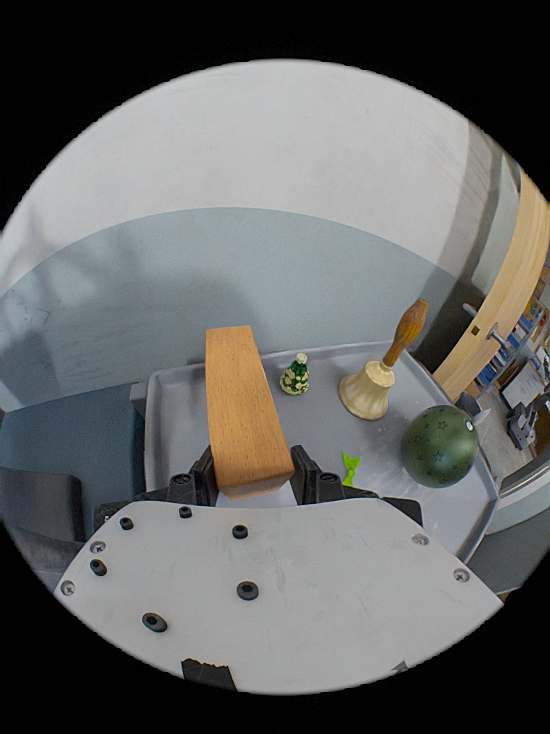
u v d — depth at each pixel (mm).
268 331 339
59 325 149
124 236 134
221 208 162
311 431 216
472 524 127
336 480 85
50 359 166
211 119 58
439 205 197
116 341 228
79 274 128
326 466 190
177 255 187
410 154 112
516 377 1526
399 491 173
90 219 88
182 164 99
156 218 139
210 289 242
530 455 1068
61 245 81
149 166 81
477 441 120
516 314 334
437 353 777
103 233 114
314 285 296
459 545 110
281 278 268
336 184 168
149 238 153
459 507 150
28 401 162
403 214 217
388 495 170
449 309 508
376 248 268
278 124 83
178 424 194
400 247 274
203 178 124
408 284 358
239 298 270
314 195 178
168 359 300
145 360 279
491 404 1679
